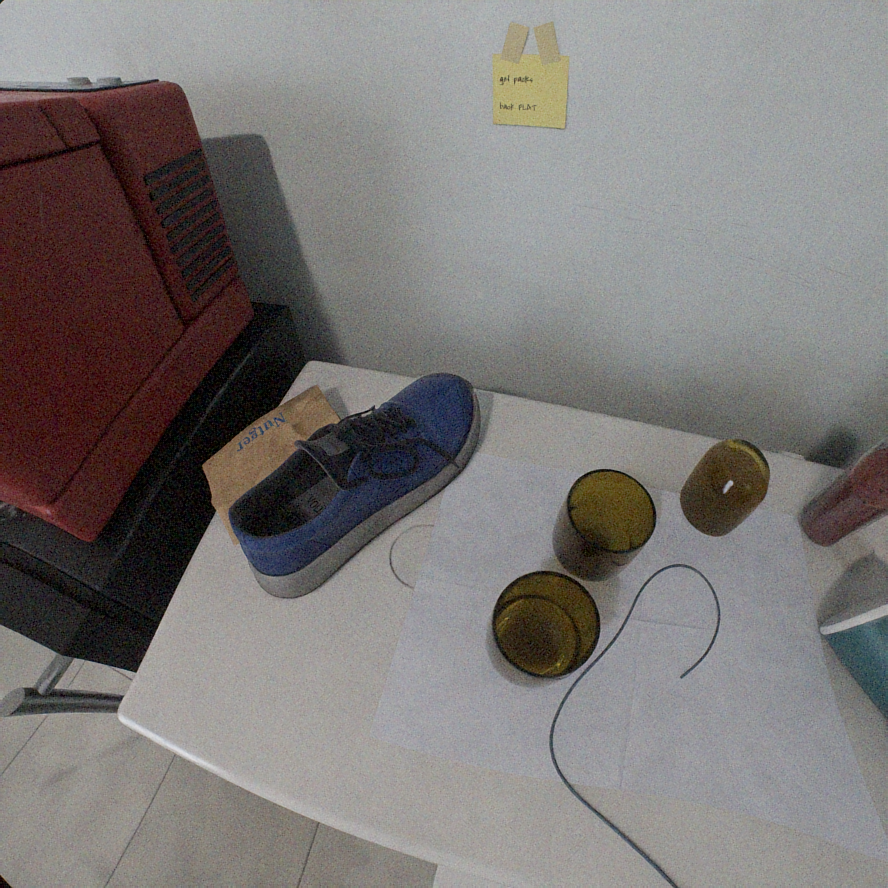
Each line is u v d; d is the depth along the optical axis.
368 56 0.349
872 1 0.241
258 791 0.262
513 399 0.519
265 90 0.392
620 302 0.516
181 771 0.852
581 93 0.338
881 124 0.283
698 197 0.382
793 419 0.560
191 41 0.360
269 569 0.331
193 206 0.378
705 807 0.250
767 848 0.235
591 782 0.268
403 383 0.536
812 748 0.269
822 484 0.435
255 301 0.673
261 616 0.355
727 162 0.342
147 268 0.348
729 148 0.331
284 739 0.288
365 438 0.362
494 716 0.306
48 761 0.851
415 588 0.376
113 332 0.327
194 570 0.378
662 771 0.268
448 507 0.428
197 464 0.467
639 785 0.263
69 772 0.839
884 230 0.335
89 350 0.304
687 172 0.365
